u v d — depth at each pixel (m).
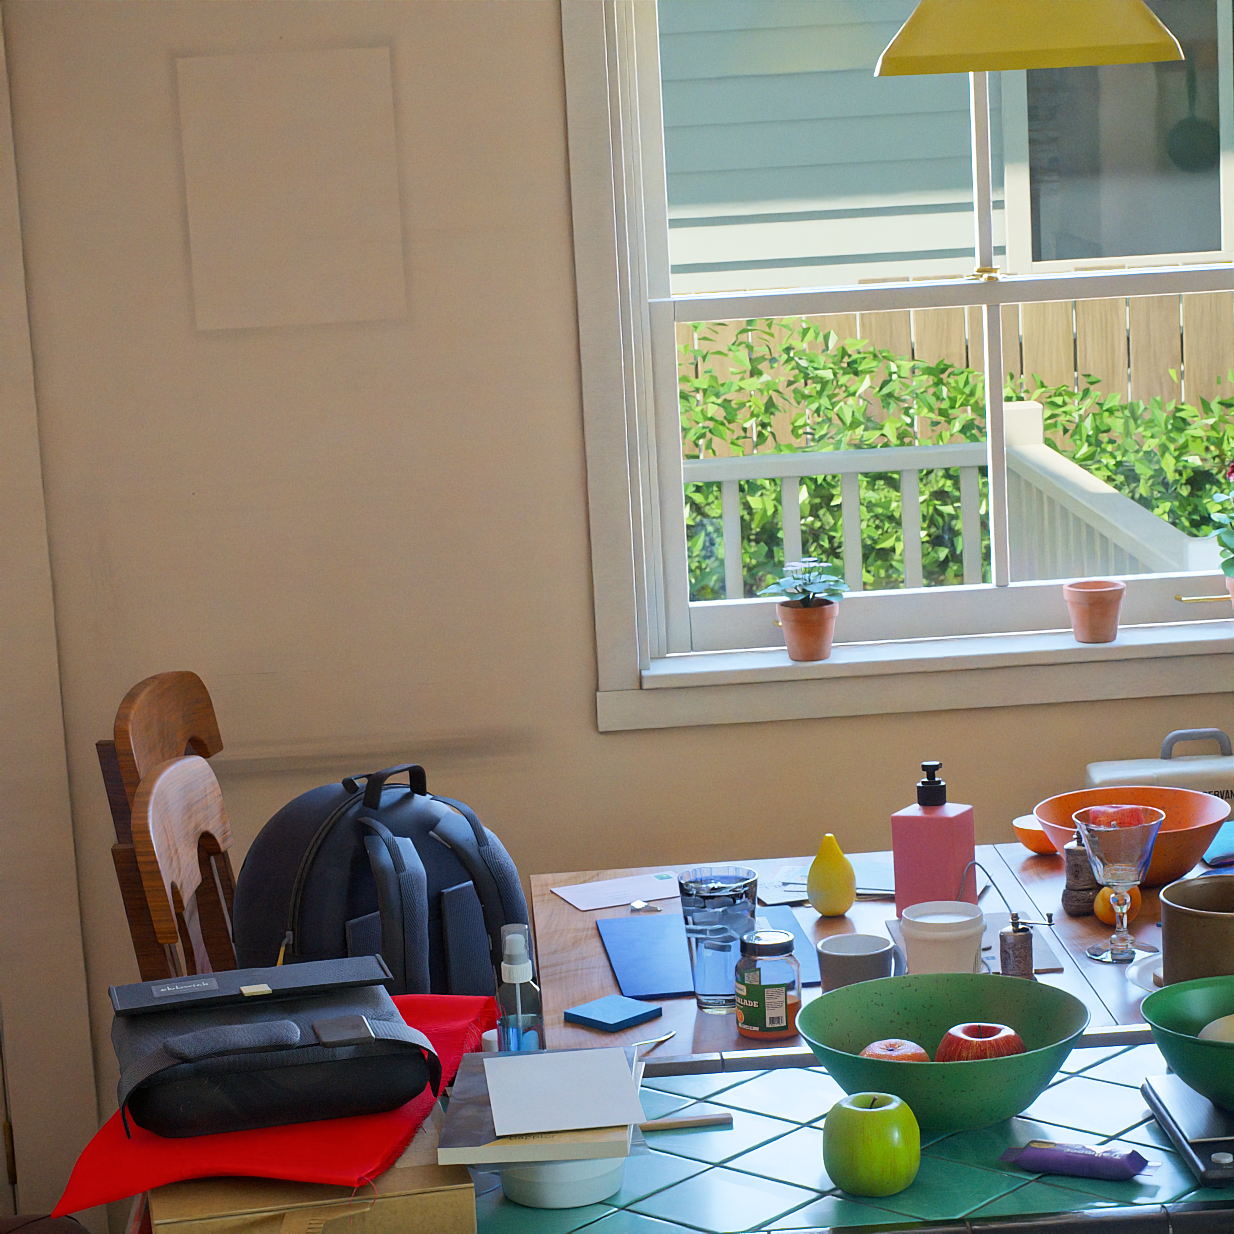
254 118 4.342
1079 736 4.553
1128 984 3.400
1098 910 3.617
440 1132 2.404
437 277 4.392
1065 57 3.274
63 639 4.455
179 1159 2.345
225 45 4.323
